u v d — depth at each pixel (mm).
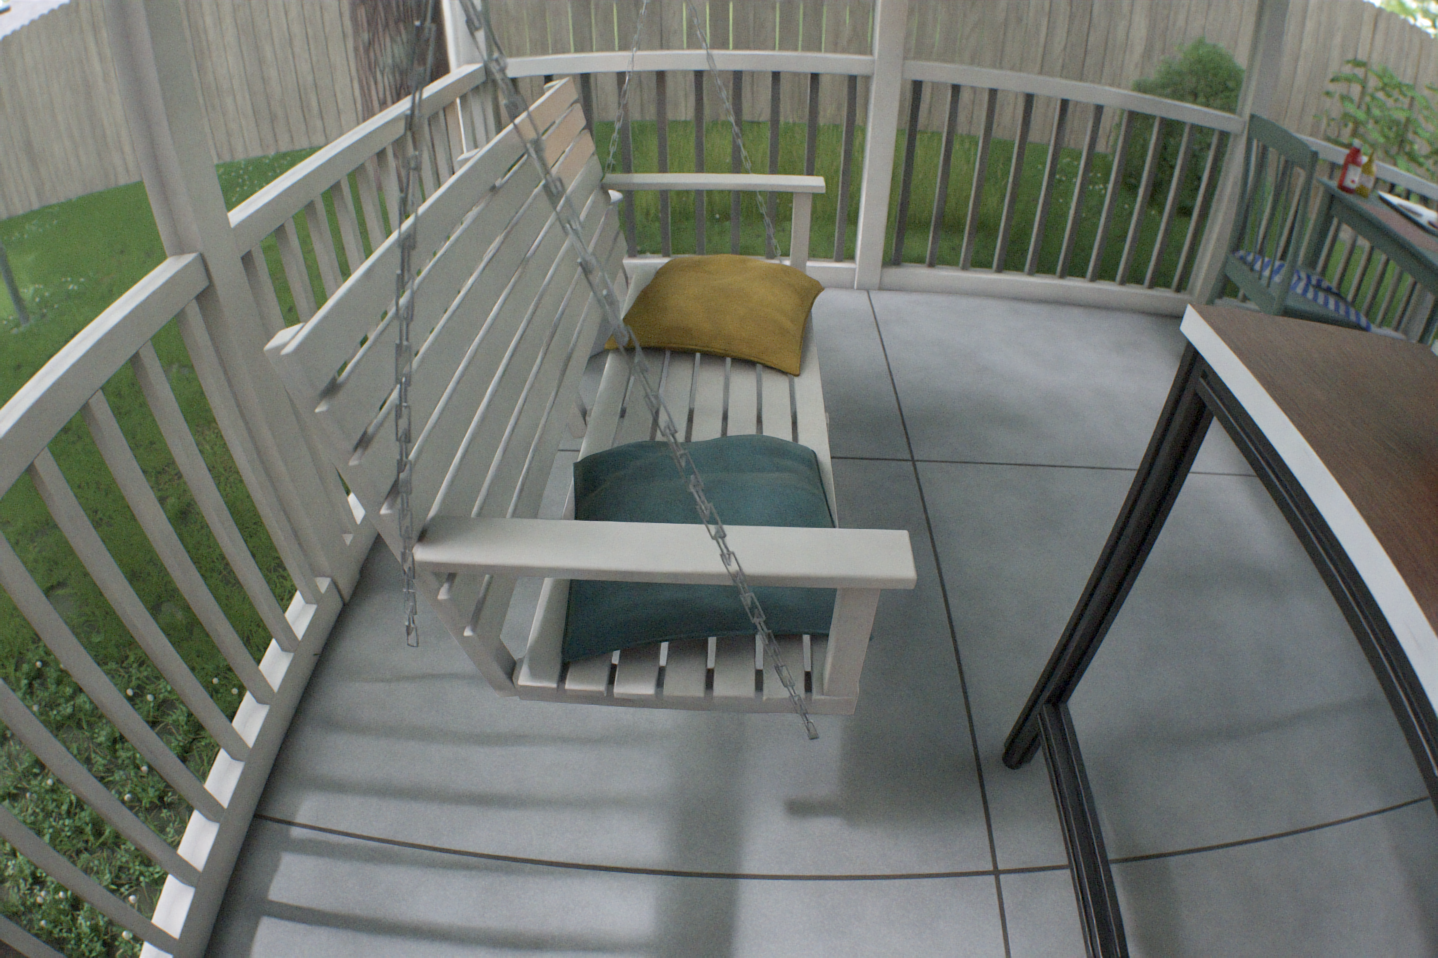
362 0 3145
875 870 1161
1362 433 552
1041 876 1129
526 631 1553
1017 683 1438
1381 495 485
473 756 1325
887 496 1871
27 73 4012
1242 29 3751
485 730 1369
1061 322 2605
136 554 1682
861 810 1247
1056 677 1101
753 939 1077
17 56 3882
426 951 1041
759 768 1316
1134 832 1172
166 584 1626
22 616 1488
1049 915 1074
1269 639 1480
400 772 1291
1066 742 1097
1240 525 1775
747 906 1120
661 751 1343
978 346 2447
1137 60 4058
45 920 929
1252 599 1576
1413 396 611
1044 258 3020
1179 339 2555
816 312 2607
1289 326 708
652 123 4682
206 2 3930
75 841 1057
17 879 988
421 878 1137
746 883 1150
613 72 4437
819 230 3142
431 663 1484
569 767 1315
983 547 1732
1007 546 1733
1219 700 1369
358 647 1509
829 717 1395
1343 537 487
